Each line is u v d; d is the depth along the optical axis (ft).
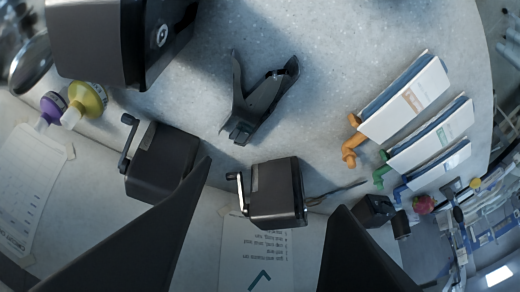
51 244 0.514
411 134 0.924
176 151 0.867
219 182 1.381
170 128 0.917
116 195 0.966
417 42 0.553
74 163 0.864
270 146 1.057
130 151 1.117
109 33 0.232
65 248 0.569
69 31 0.204
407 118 0.758
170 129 0.914
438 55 0.572
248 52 0.652
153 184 0.711
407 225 1.880
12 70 0.205
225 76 0.729
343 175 1.308
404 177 1.317
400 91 0.656
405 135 0.978
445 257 4.310
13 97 0.606
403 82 0.642
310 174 1.286
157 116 0.884
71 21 0.190
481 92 0.659
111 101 0.793
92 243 0.705
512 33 1.114
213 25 0.569
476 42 0.457
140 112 0.860
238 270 1.135
